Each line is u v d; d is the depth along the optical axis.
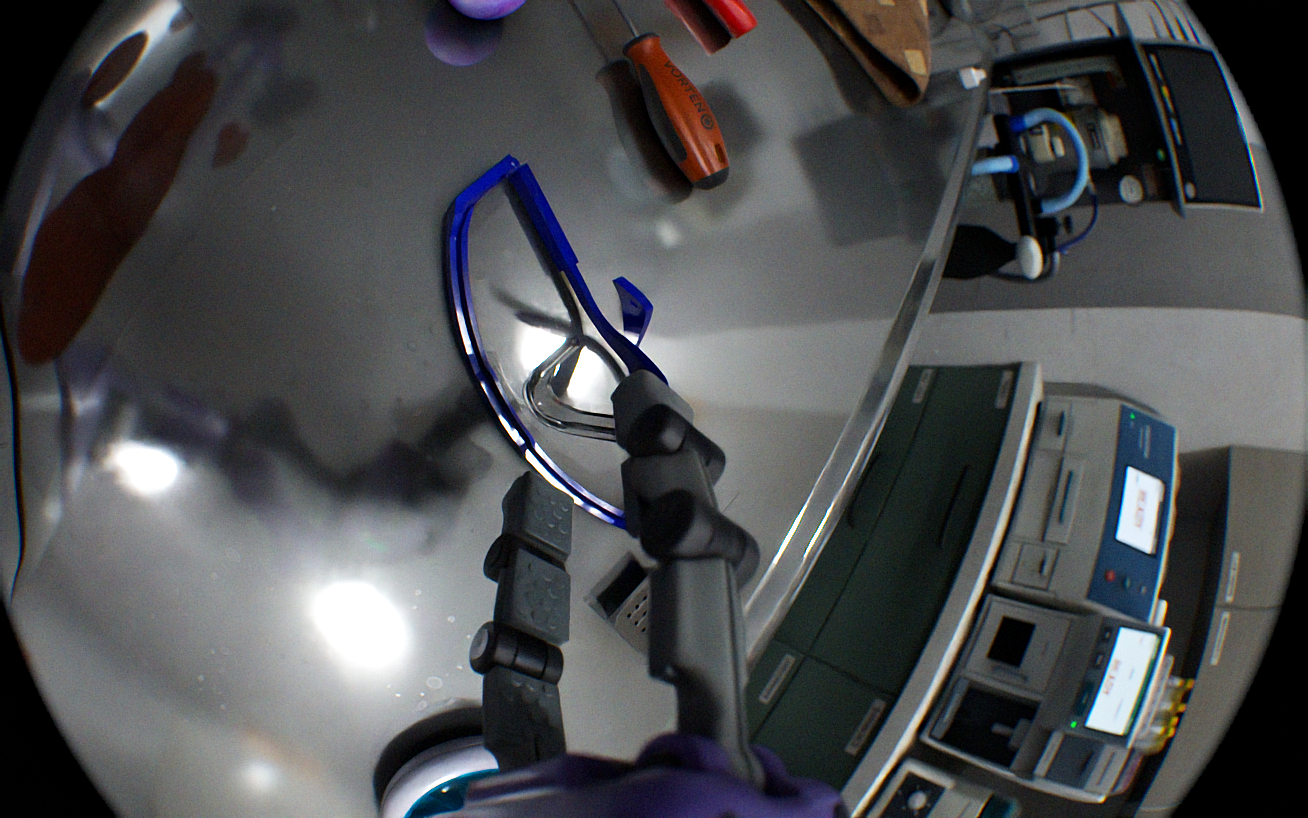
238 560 0.123
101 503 0.091
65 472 0.081
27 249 0.059
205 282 0.114
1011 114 0.707
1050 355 0.855
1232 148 0.250
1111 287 0.677
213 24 0.094
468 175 0.161
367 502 0.149
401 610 0.155
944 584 0.778
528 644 0.099
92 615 0.082
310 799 0.126
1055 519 0.708
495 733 0.076
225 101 0.107
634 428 0.102
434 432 0.161
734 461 0.239
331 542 0.142
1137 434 0.667
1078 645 0.533
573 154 0.184
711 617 0.067
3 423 0.050
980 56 0.517
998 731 0.572
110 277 0.091
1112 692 0.416
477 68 0.158
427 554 0.161
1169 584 0.709
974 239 0.724
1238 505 0.452
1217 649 0.339
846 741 0.693
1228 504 0.482
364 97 0.136
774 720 0.813
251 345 0.125
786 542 0.265
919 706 0.639
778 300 0.251
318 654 0.137
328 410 0.141
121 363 0.097
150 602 0.101
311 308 0.136
